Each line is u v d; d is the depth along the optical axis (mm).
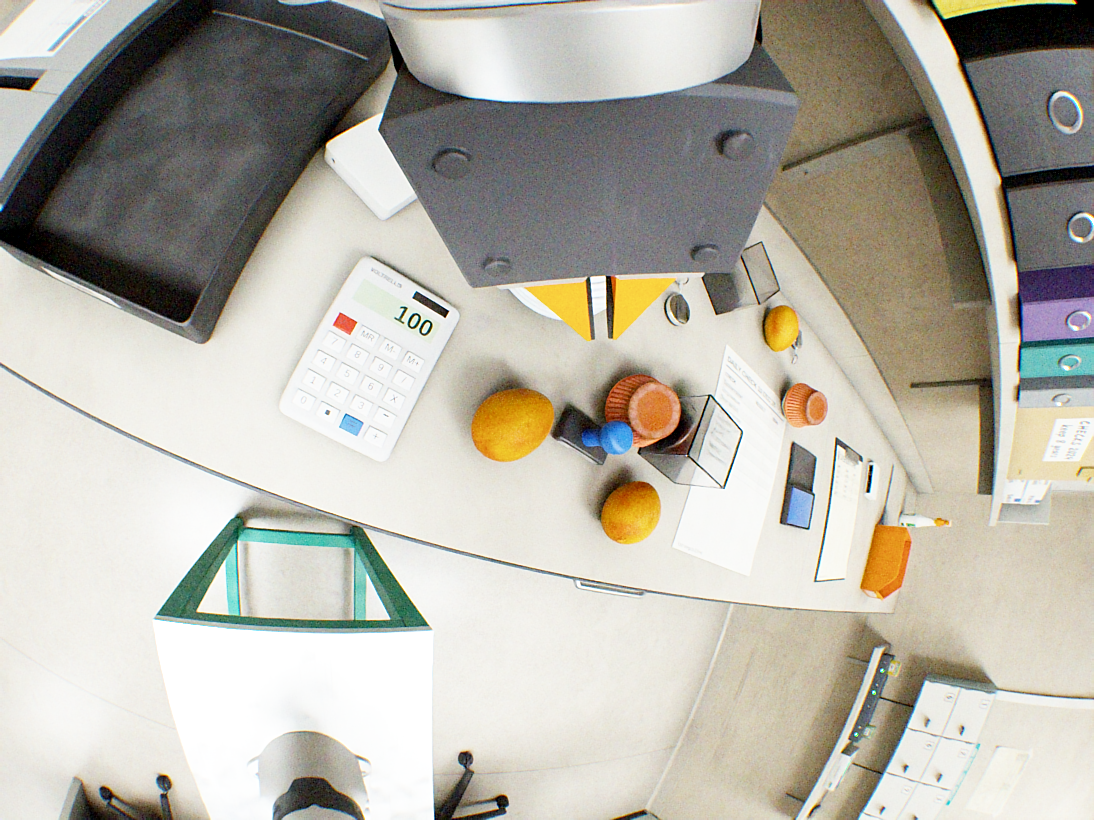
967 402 685
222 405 280
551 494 426
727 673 1887
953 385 650
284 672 431
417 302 342
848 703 1281
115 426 231
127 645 762
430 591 1265
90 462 754
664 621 1779
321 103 301
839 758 1040
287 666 434
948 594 1102
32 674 505
